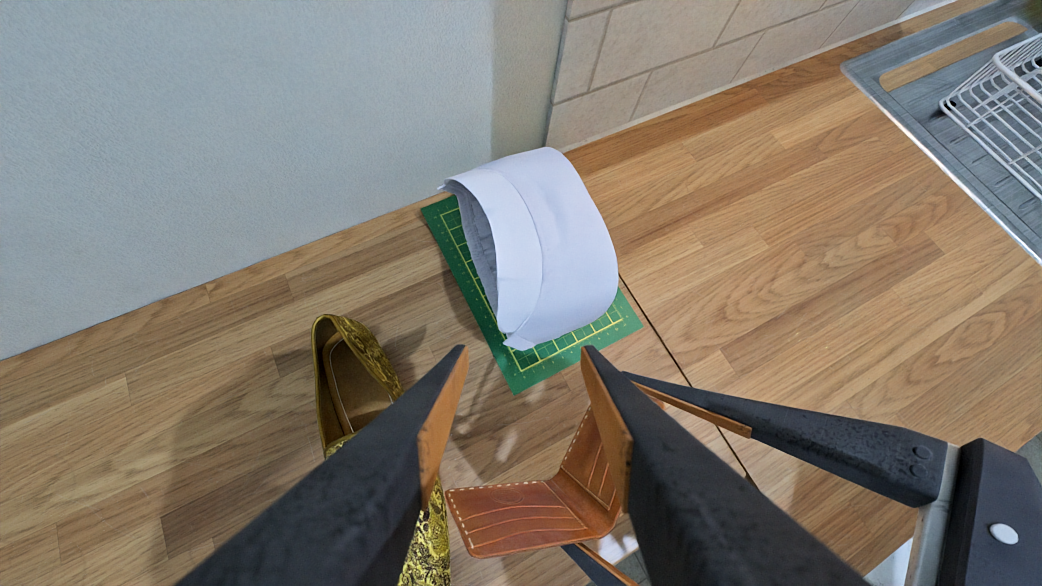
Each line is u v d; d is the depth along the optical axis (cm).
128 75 25.0
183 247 39.3
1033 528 12.0
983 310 50.3
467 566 36.8
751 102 60.7
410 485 7.6
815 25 58.4
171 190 33.3
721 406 18.4
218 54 26.4
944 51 68.2
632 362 44.8
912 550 14.2
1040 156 58.9
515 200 32.3
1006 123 60.6
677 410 43.2
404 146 41.6
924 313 49.6
